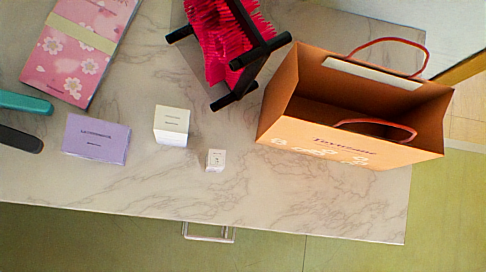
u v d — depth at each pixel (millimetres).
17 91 643
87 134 635
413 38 808
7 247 1435
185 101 704
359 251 1749
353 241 1743
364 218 781
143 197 686
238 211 724
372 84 636
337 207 768
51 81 636
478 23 768
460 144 1867
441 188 1845
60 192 657
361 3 745
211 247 1602
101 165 671
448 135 1855
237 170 724
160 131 595
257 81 734
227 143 720
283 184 744
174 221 1569
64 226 1479
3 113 638
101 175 671
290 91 559
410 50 806
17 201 642
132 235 1533
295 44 546
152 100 691
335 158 741
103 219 1510
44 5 653
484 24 769
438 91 619
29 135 618
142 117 687
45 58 635
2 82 638
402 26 803
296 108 747
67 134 629
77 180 663
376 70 586
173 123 590
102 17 654
